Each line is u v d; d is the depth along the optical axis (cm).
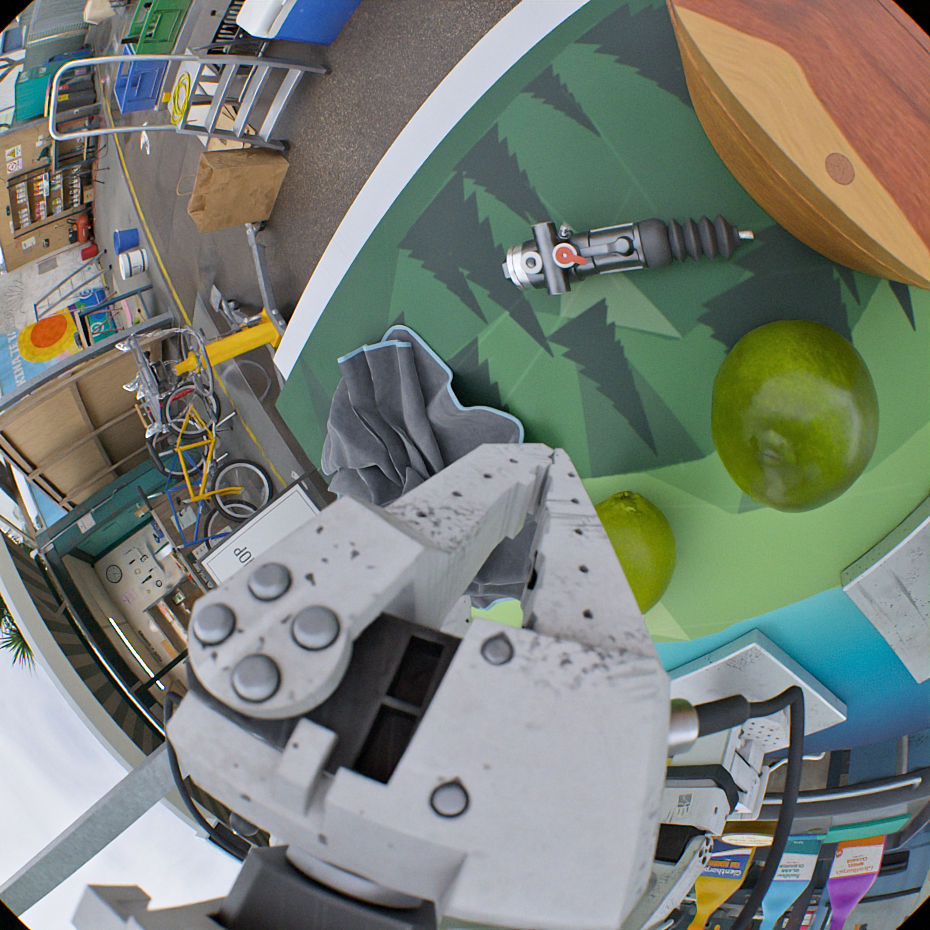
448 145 15.9
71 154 241.7
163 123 147.7
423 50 68.4
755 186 8.4
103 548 418.0
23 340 327.7
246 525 184.2
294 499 198.0
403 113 85.3
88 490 365.3
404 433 27.5
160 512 360.4
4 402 146.3
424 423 25.7
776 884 20.2
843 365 7.4
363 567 5.0
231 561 175.9
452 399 22.9
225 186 104.9
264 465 275.4
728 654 20.2
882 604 11.6
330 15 61.3
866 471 11.7
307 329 30.6
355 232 22.6
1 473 268.8
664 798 17.0
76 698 108.2
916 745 29.7
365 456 29.9
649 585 16.5
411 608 6.1
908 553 9.9
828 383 7.5
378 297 24.2
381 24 65.6
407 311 23.5
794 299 11.1
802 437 8.3
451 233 18.9
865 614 12.6
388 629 5.1
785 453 8.8
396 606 6.4
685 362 15.7
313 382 33.4
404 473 29.5
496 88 12.8
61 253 384.5
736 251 11.8
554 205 15.2
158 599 448.3
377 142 95.4
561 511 8.0
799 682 17.0
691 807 14.8
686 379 16.1
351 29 69.7
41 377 174.7
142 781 48.9
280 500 194.9
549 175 14.5
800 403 8.1
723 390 11.0
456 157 16.1
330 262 25.2
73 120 187.0
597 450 20.9
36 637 103.8
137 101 64.3
